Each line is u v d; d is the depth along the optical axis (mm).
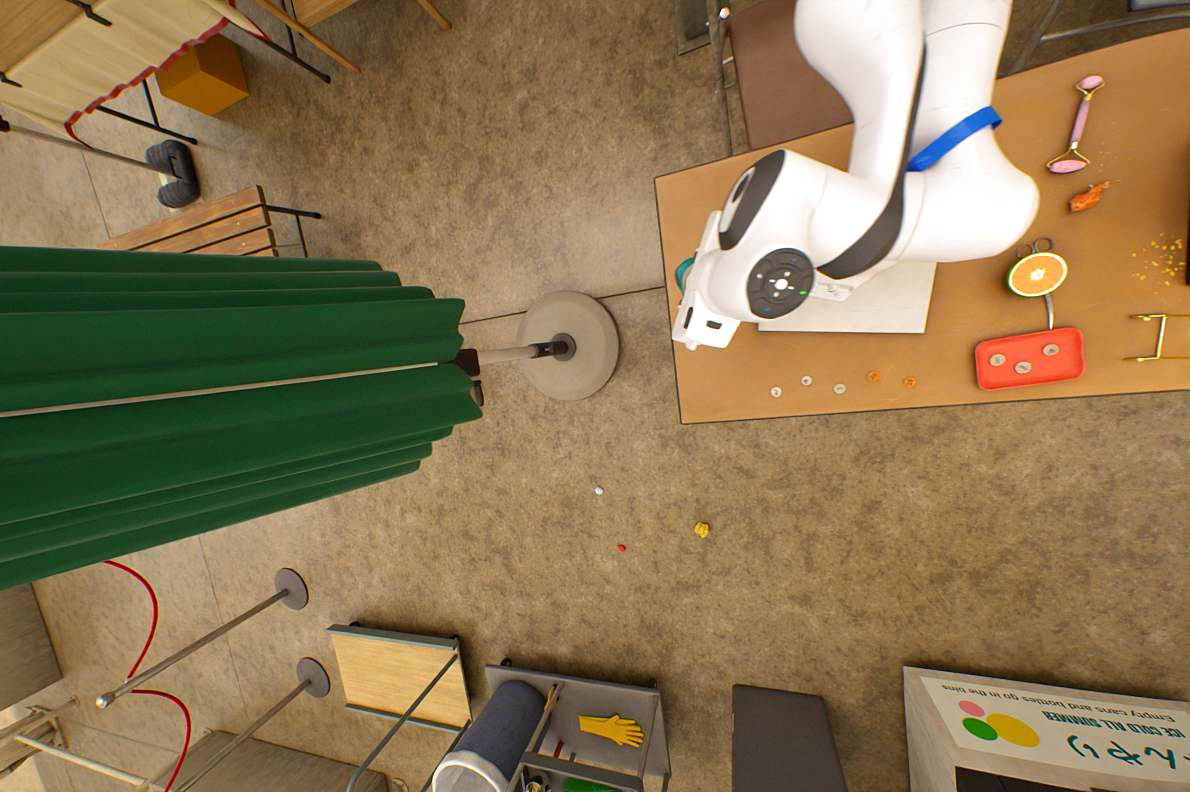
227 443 490
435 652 2354
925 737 1465
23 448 359
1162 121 738
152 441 432
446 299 798
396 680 2504
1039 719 1365
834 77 497
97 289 462
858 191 443
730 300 468
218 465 470
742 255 451
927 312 874
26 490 362
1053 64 768
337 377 623
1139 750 1246
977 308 857
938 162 548
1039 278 793
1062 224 798
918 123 549
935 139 547
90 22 1556
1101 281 795
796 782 1487
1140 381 803
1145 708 1362
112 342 411
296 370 558
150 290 499
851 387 953
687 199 995
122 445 413
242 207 1840
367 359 650
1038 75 776
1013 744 1301
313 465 618
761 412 1025
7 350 360
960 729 1359
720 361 1035
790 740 1633
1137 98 743
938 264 864
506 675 2182
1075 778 1199
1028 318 835
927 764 1478
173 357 456
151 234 2062
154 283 505
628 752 2015
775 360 995
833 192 438
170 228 2011
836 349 949
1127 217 771
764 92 1122
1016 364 851
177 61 2079
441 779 1834
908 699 1592
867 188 447
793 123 1113
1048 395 847
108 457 409
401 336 724
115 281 477
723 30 1095
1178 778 1158
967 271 852
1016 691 1464
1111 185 770
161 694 2226
